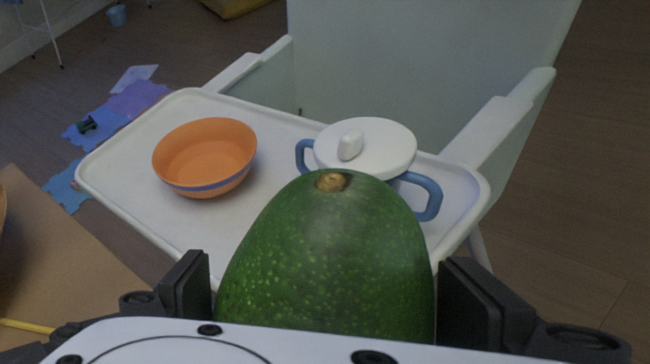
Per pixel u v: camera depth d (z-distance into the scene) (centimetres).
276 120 51.8
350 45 60.2
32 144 224.6
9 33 316.7
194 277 13.0
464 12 46.7
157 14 297.5
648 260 90.5
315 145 34.6
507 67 46.8
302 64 69.1
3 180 67.0
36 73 297.4
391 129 32.8
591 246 96.3
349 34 59.2
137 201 50.5
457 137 40.3
